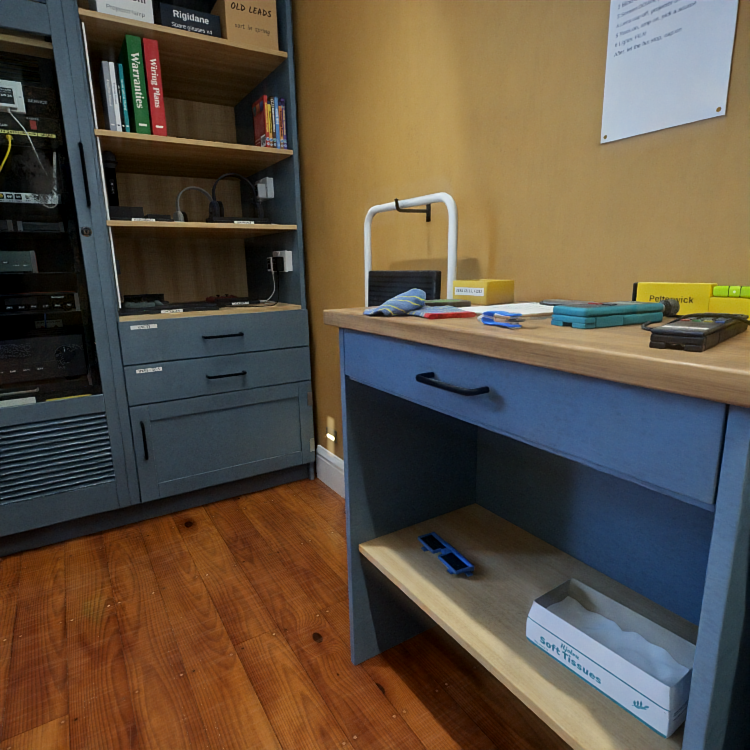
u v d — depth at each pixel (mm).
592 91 942
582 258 1006
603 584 979
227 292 2581
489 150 1175
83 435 1713
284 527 1843
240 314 1923
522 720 1048
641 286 830
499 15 1099
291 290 2141
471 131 1216
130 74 1640
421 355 805
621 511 960
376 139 1559
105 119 1714
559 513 1089
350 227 1765
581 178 985
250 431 2035
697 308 764
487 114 1166
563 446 591
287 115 1944
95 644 1285
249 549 1704
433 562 1063
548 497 1109
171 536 1797
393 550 1110
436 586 983
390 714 1068
